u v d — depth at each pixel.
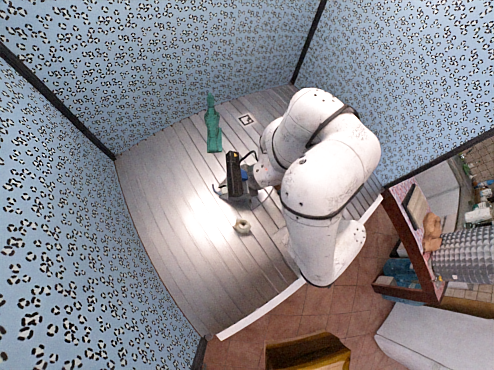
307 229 0.167
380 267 1.431
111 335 0.154
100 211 0.329
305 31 0.496
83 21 0.138
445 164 1.130
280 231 0.548
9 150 0.097
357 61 0.453
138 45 0.272
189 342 0.339
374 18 0.279
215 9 0.287
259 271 0.509
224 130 0.657
